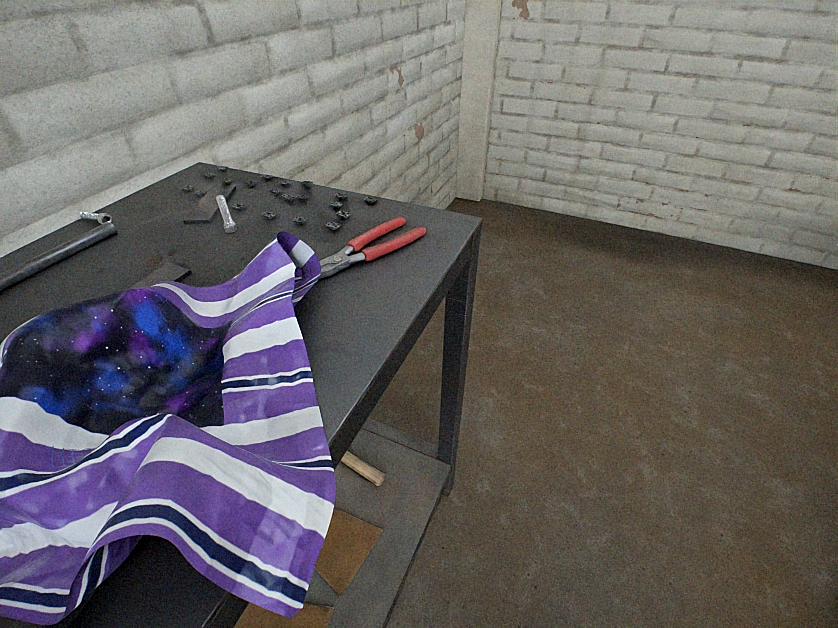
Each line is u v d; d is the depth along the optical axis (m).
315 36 1.053
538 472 1.185
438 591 0.962
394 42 1.412
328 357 0.397
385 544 0.879
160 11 0.693
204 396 0.338
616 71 1.836
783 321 1.653
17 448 0.232
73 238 0.547
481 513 1.099
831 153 1.672
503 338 1.602
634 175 2.071
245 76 0.891
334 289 0.477
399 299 0.462
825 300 1.752
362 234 0.543
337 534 0.892
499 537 1.052
